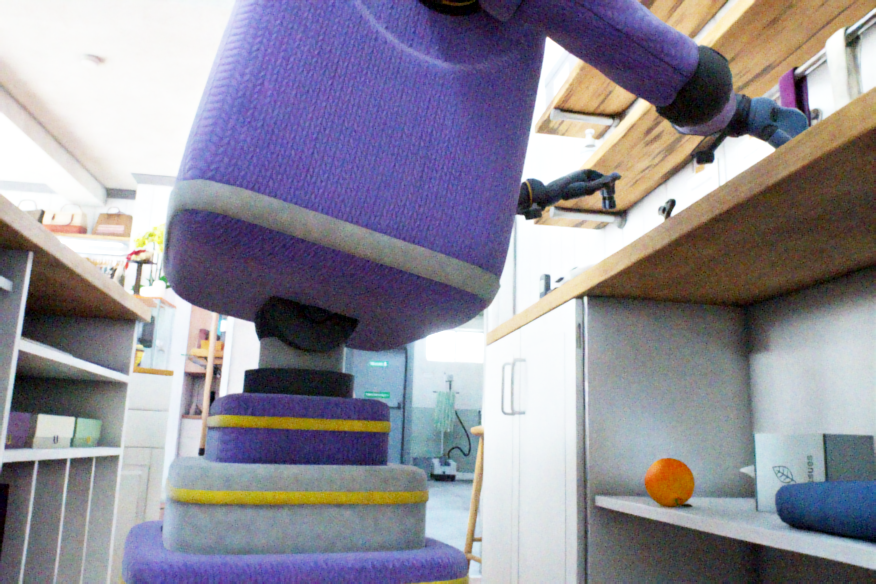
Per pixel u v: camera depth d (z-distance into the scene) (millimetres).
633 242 1137
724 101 794
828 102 1247
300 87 672
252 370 786
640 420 1353
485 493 2029
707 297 1367
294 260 668
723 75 780
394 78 714
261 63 665
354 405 757
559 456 1415
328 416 742
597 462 1321
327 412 742
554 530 1415
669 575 1301
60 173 5732
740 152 1518
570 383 1383
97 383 1955
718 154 1615
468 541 2318
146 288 5849
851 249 1014
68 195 6273
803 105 1137
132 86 4599
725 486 1356
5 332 1222
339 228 664
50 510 1520
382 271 688
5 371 1209
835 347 1172
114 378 1838
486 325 3340
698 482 1348
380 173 689
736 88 1374
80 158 5849
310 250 664
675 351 1395
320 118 674
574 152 2626
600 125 2264
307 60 680
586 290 1342
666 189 1866
